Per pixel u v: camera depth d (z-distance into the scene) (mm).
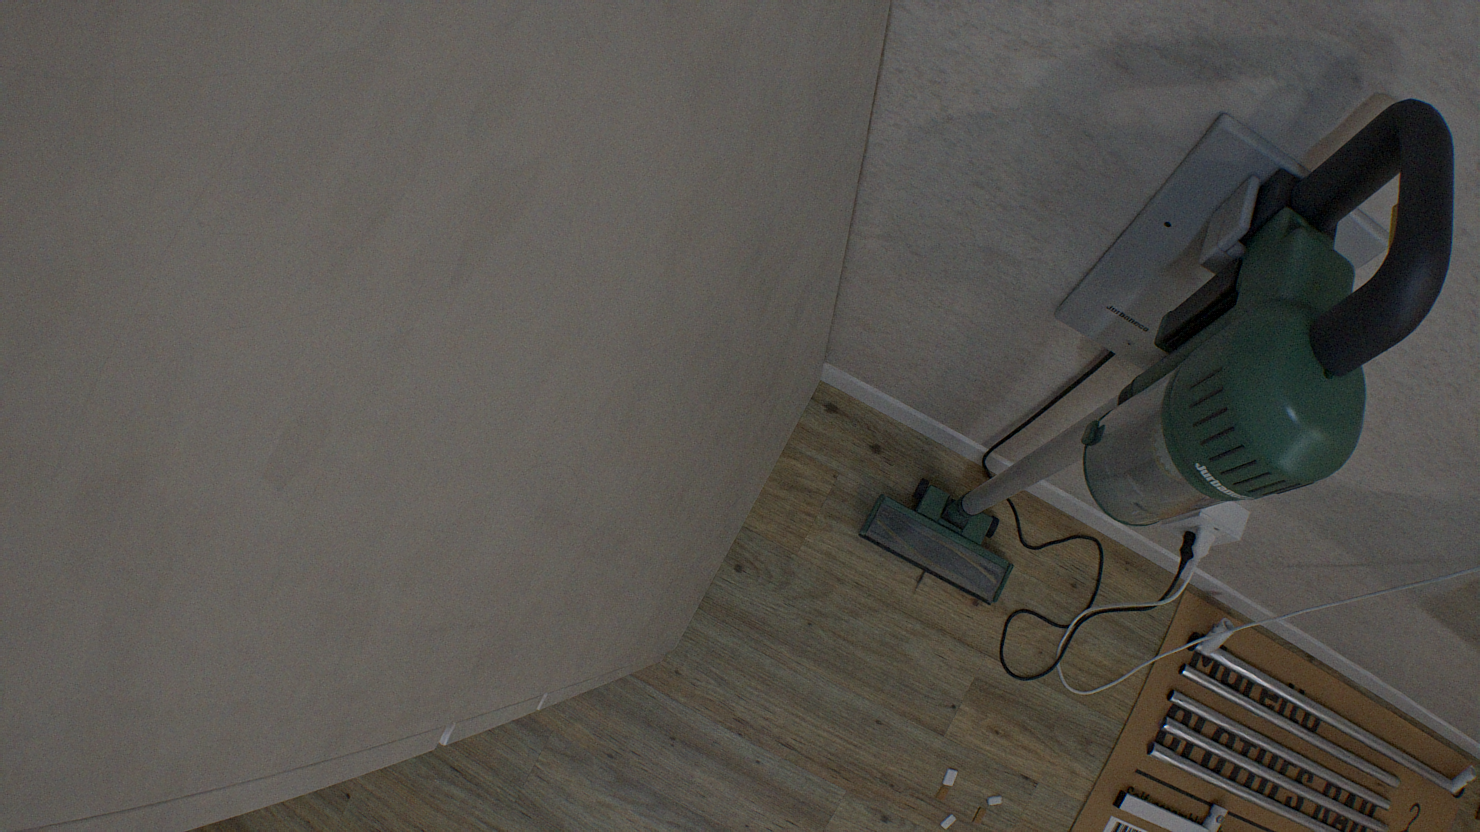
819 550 1358
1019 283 781
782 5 319
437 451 241
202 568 149
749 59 320
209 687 166
